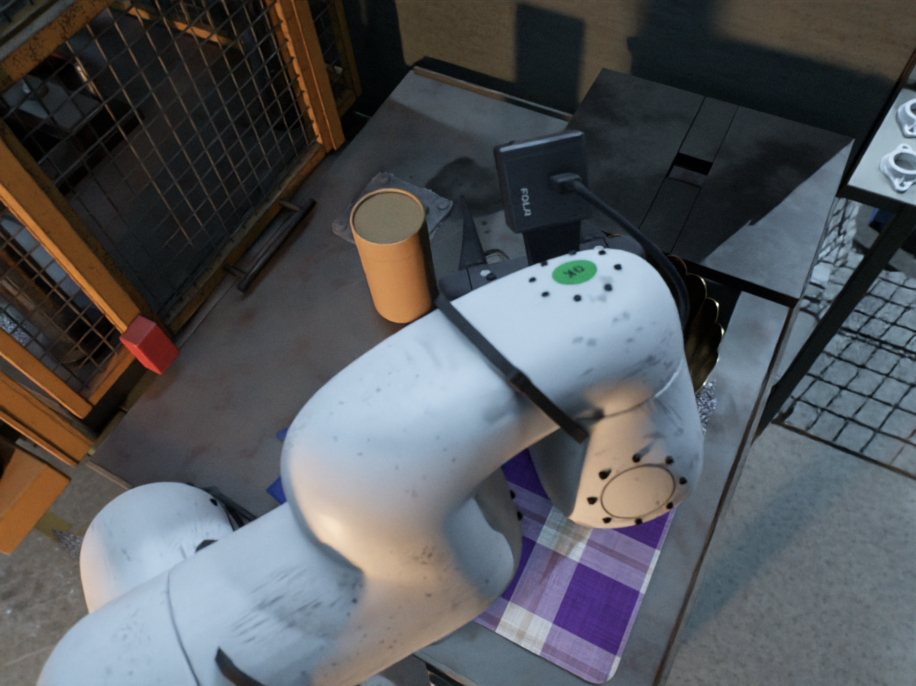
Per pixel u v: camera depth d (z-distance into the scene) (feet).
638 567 2.297
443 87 3.527
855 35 2.543
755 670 4.668
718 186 2.523
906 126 3.469
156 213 3.198
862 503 5.187
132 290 2.530
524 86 3.471
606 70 2.865
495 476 0.910
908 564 4.955
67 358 2.773
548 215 1.150
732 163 2.575
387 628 0.880
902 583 4.894
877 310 6.008
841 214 5.638
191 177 3.301
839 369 5.746
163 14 2.220
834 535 5.082
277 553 0.886
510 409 0.815
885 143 3.447
